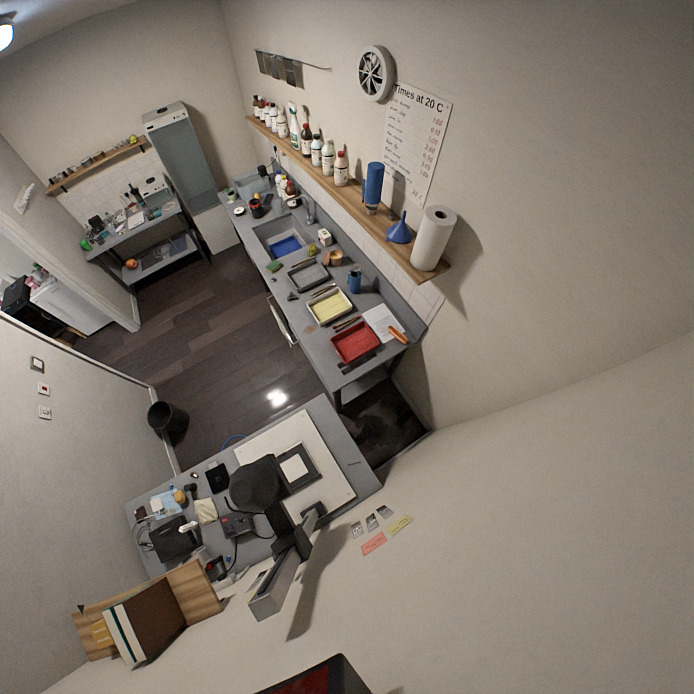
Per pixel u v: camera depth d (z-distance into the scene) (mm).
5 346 853
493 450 722
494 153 580
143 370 2304
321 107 1111
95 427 1277
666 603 93
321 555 752
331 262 1718
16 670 266
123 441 1465
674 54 168
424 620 258
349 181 1219
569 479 337
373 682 193
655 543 142
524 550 272
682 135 228
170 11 1124
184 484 1209
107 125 1524
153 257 2569
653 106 242
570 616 146
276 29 981
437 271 962
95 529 902
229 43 1532
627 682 68
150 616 494
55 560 632
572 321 622
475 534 387
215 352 2407
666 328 395
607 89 289
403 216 950
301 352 2424
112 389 1616
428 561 396
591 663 97
